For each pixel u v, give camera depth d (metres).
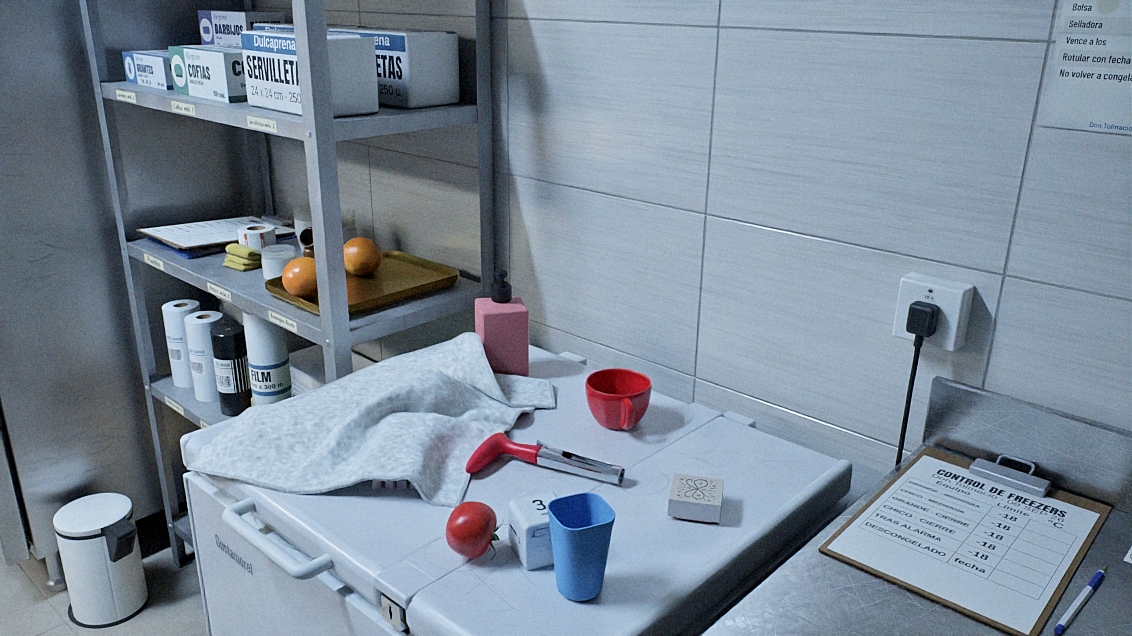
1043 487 1.095
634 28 1.418
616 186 1.525
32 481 2.136
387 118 1.506
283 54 1.478
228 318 2.245
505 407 1.382
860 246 1.250
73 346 2.130
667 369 1.549
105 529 2.079
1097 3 0.984
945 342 1.158
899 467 1.171
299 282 1.622
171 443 2.377
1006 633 0.870
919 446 1.229
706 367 1.489
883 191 1.206
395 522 1.092
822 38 1.211
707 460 1.243
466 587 0.976
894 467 1.298
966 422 1.181
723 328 1.445
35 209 1.996
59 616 2.195
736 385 1.456
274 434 1.260
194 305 2.143
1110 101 0.999
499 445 1.229
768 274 1.362
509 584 0.981
